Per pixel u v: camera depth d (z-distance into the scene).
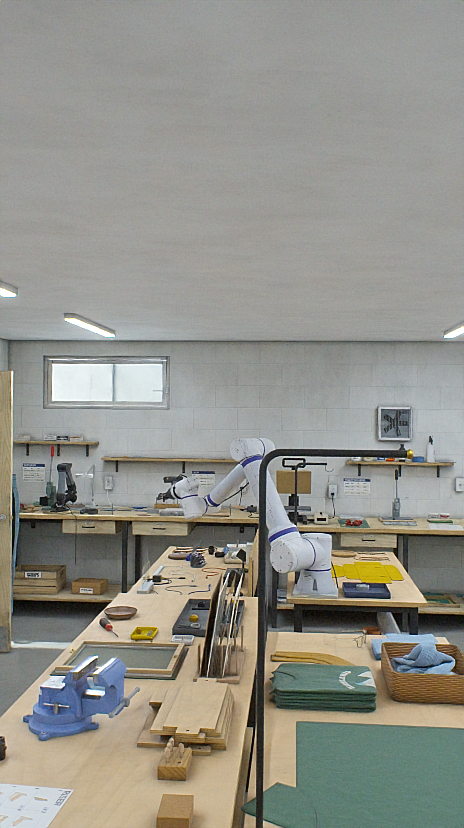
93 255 3.220
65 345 7.274
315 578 3.983
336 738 2.344
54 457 7.290
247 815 1.904
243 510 7.005
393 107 1.621
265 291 4.149
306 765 2.164
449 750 2.270
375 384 7.046
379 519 6.817
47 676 2.641
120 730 2.204
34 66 1.444
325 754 2.235
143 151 1.913
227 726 2.191
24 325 5.990
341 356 7.069
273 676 2.808
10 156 1.962
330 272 3.560
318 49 1.364
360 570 4.625
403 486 7.033
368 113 1.655
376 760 2.200
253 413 7.137
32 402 7.303
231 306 4.766
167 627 3.246
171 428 7.199
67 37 1.330
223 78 1.487
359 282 3.829
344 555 5.039
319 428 7.090
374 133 1.773
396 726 2.436
